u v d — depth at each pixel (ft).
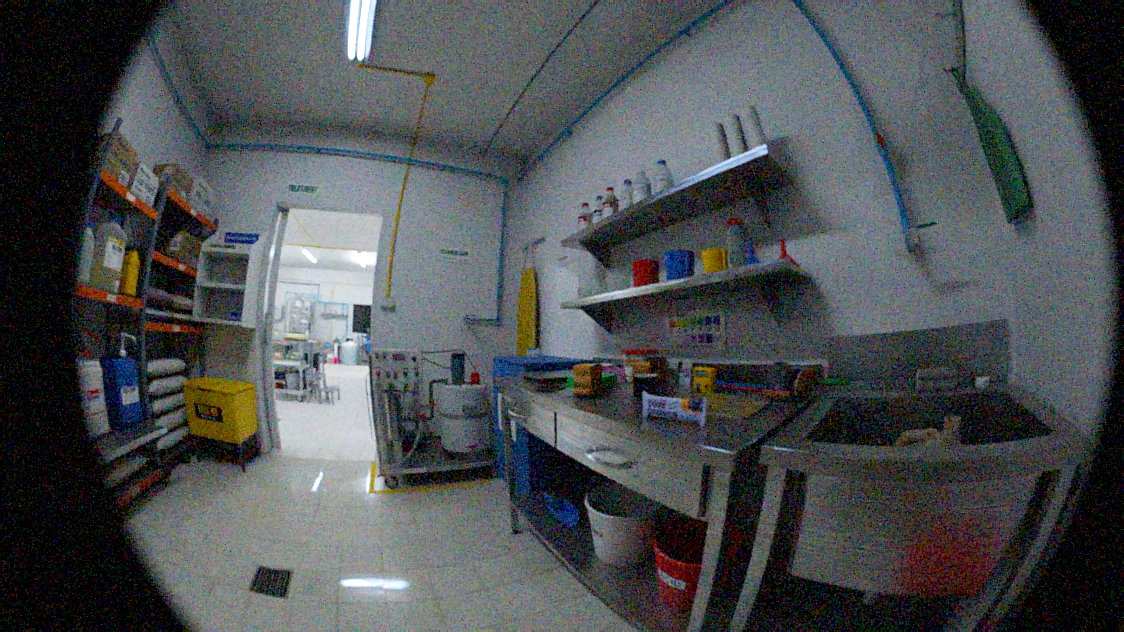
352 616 1.331
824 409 1.749
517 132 8.018
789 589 1.727
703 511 1.554
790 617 1.335
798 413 1.925
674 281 3.238
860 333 2.184
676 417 1.934
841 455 0.984
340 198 6.110
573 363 5.434
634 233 4.725
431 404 5.854
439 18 3.714
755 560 1.204
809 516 1.140
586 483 4.896
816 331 2.581
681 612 1.742
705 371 2.936
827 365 2.442
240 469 2.797
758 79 3.031
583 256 6.236
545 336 7.400
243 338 4.138
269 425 4.517
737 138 2.863
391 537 3.205
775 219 3.018
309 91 4.215
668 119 4.430
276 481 3.227
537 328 7.802
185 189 1.958
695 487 1.516
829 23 1.976
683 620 1.629
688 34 3.883
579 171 6.643
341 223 12.804
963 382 1.176
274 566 1.297
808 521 1.135
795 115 2.688
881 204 1.990
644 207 3.736
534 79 5.942
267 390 4.660
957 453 0.520
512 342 8.818
